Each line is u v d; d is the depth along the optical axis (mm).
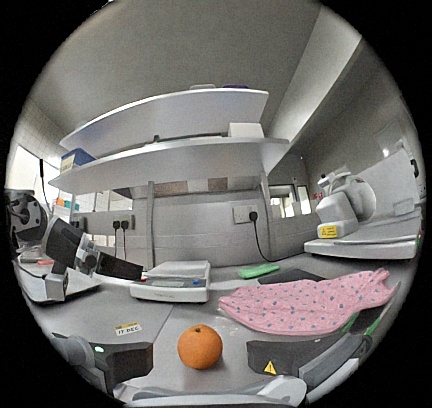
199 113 598
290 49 924
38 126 668
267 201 612
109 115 466
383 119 746
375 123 963
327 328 90
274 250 557
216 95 502
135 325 148
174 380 60
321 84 902
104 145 658
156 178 611
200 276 315
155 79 1347
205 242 615
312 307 142
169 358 93
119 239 604
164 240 613
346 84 1069
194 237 620
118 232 578
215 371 77
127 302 222
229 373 73
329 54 563
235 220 572
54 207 685
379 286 73
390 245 113
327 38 434
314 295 172
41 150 897
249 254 580
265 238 622
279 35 773
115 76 1065
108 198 3229
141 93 1502
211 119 647
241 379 62
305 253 534
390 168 167
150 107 507
